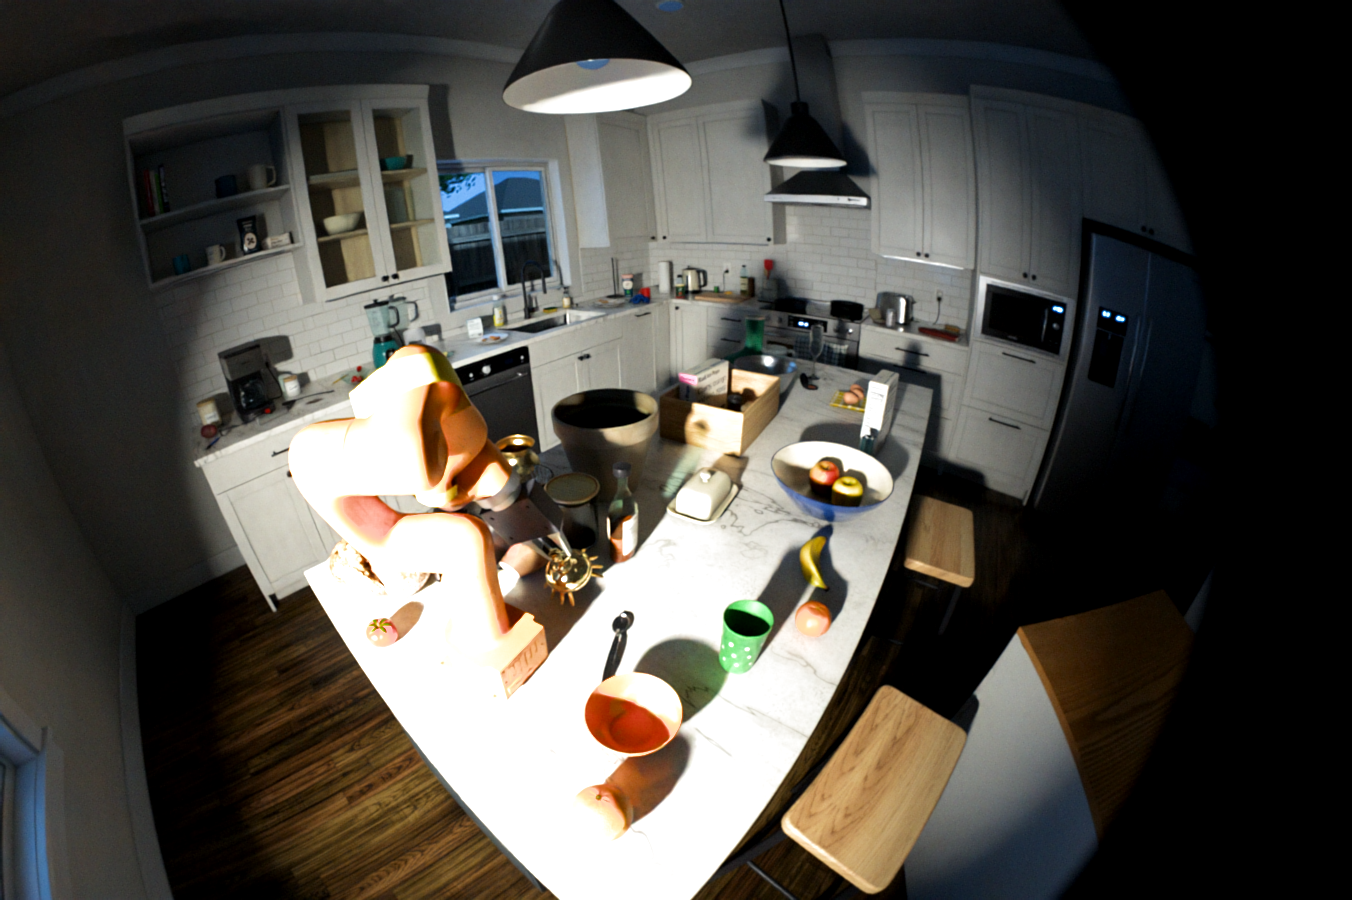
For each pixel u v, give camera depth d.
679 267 3.998
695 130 2.967
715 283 3.781
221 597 2.206
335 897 0.871
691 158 3.123
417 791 1.239
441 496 0.594
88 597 1.541
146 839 0.856
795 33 1.987
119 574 1.957
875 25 1.533
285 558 2.086
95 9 0.719
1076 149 0.835
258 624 2.010
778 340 2.929
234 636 1.930
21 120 0.951
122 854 0.690
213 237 1.913
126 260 1.648
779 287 3.326
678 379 3.827
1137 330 0.809
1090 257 0.984
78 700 1.023
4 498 1.050
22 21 0.478
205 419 1.968
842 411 1.340
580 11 0.429
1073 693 0.368
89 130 1.255
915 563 1.008
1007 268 1.523
